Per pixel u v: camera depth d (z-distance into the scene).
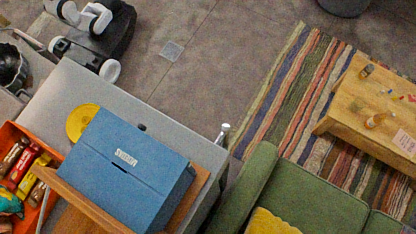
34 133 0.709
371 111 1.570
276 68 2.143
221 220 1.267
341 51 2.170
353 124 1.551
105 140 0.505
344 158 1.912
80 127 0.704
